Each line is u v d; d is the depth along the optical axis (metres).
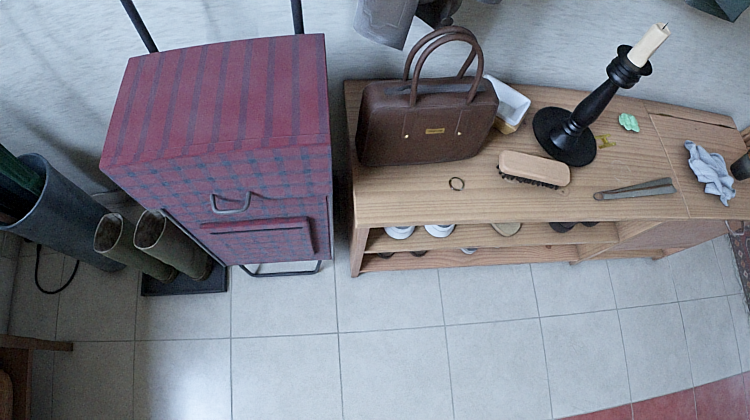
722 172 0.622
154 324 1.008
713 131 0.677
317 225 0.698
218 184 0.473
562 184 0.585
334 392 0.961
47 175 0.651
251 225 0.643
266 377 0.971
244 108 0.415
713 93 0.632
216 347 0.992
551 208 0.606
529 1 0.486
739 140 0.675
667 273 1.050
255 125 0.407
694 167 0.606
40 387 0.950
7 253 1.011
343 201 1.110
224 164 0.425
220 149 0.399
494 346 0.992
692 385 0.944
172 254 0.799
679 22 0.466
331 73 0.666
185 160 0.407
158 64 0.441
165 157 0.398
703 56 0.530
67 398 0.944
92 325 1.005
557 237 0.820
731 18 0.288
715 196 0.623
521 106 0.625
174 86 0.428
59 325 1.004
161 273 0.958
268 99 0.418
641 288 1.036
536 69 0.645
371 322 1.011
